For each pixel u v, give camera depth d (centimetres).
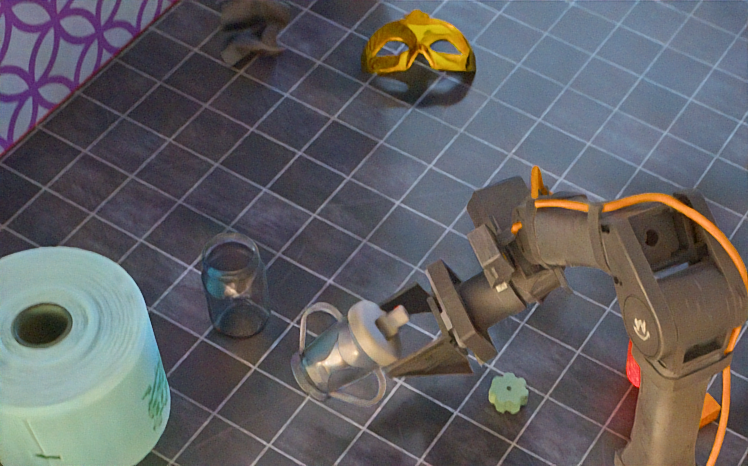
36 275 128.7
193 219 153.4
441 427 139.8
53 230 151.5
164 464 135.7
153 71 166.0
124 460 133.5
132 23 167.2
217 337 144.6
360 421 139.7
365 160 159.8
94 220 152.6
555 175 160.0
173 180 156.5
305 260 151.0
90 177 156.1
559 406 142.0
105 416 125.5
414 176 158.8
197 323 145.5
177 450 136.7
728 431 141.4
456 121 164.1
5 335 124.8
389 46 170.7
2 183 154.9
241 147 159.9
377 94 165.9
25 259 129.6
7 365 122.9
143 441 134.1
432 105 165.3
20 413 121.1
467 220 155.5
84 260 129.9
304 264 150.7
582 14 175.8
